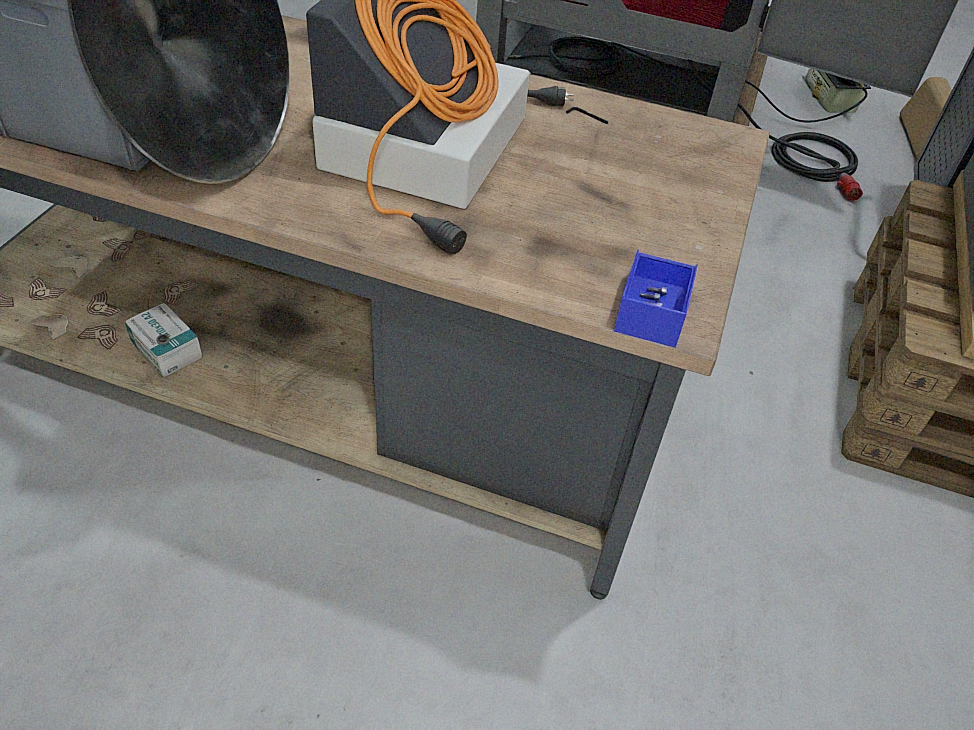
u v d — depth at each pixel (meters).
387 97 1.485
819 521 2.229
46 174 1.602
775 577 2.105
